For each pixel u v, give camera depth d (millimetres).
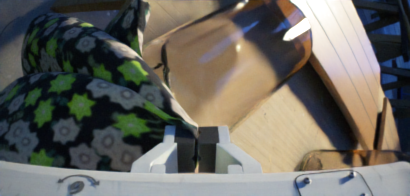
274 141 404
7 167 106
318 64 437
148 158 131
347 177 107
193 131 150
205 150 145
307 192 101
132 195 100
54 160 170
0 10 774
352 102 529
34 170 107
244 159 131
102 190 101
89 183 104
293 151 439
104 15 1045
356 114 544
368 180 104
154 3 281
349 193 99
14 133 183
